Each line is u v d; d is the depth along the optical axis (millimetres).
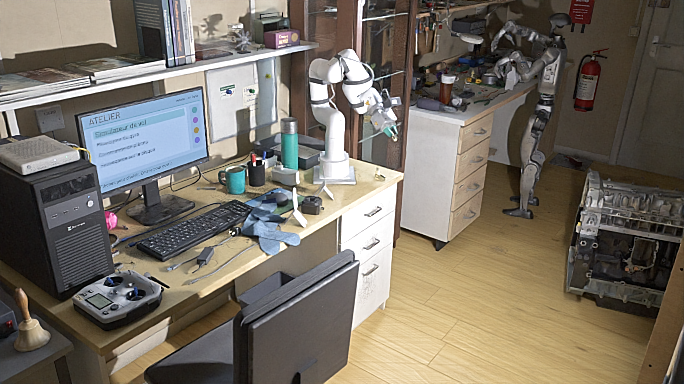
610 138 4626
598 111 4614
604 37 4407
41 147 1517
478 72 3691
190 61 1977
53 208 1434
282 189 2253
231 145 2535
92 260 1570
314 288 1408
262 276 2606
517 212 3734
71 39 1817
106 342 1388
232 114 2475
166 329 2501
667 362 1710
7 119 1713
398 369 2383
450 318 2715
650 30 4204
